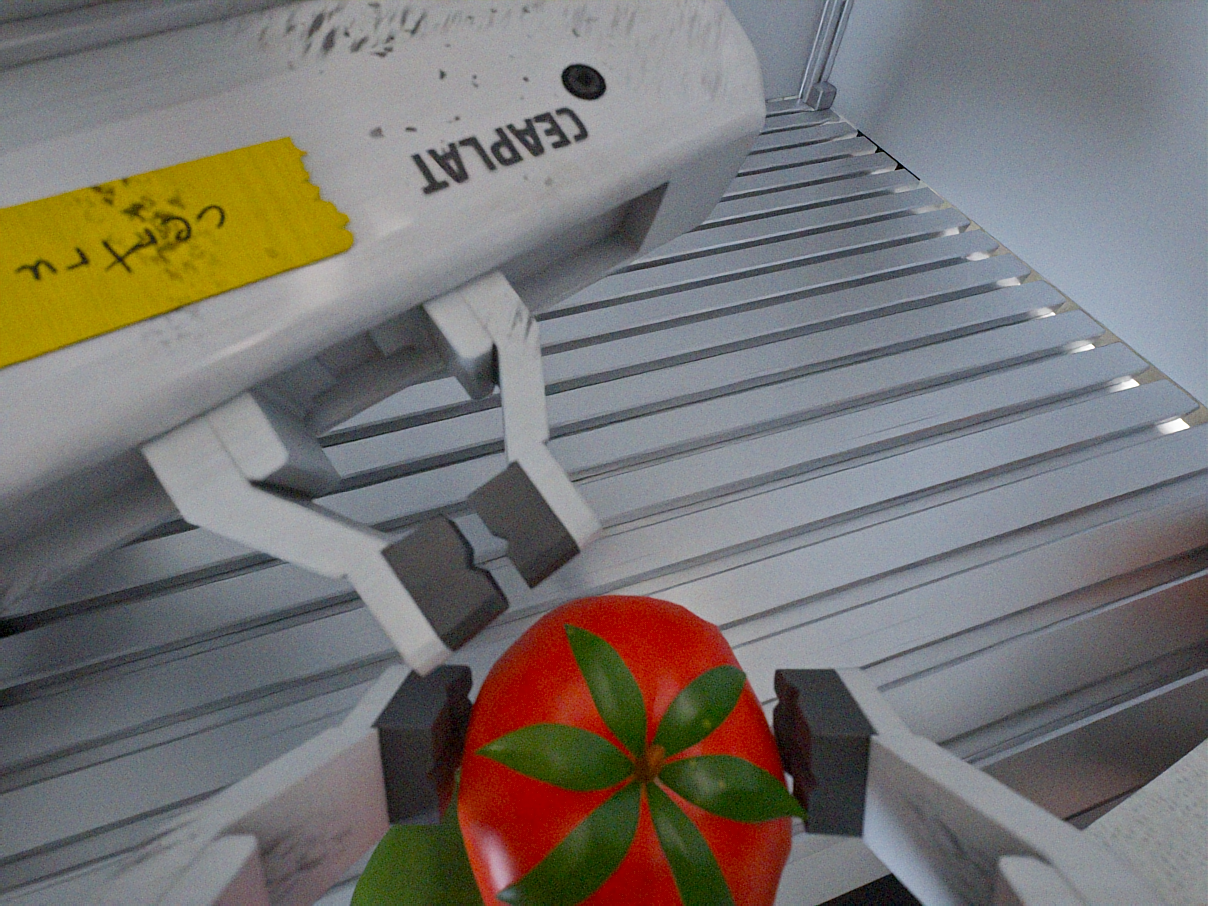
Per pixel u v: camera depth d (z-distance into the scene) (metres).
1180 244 0.251
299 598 0.207
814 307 0.306
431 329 0.079
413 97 0.071
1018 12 0.296
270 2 0.072
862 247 0.345
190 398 0.057
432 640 0.061
